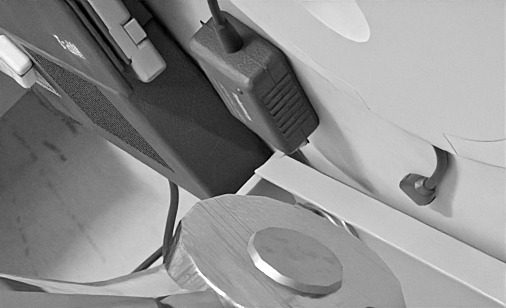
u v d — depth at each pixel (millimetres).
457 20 225
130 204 1302
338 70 299
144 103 650
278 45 524
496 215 483
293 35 305
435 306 569
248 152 680
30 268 1335
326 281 92
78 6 571
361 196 575
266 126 544
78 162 1436
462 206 507
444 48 239
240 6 319
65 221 1360
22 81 809
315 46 298
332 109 538
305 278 91
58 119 1545
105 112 722
